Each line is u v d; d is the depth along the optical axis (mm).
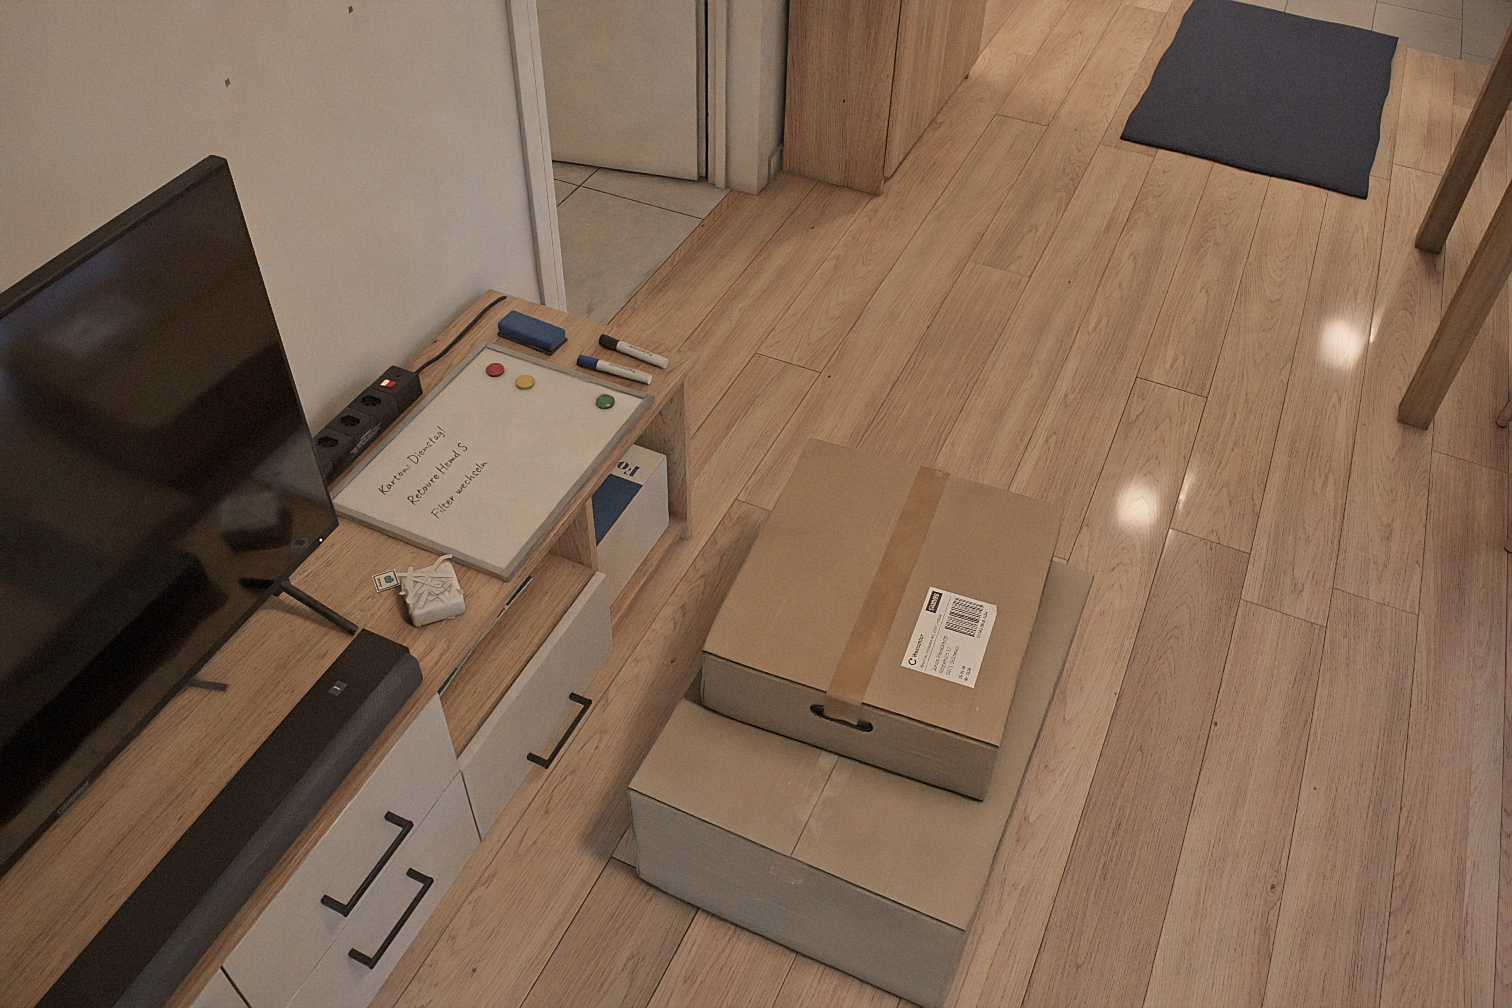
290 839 1348
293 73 1566
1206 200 3261
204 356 1308
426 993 1697
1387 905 1815
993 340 2795
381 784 1486
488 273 2160
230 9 1435
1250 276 3008
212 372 1327
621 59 3058
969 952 1758
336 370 1850
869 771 1666
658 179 3269
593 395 1924
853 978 1728
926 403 2631
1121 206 3226
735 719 1718
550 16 3022
